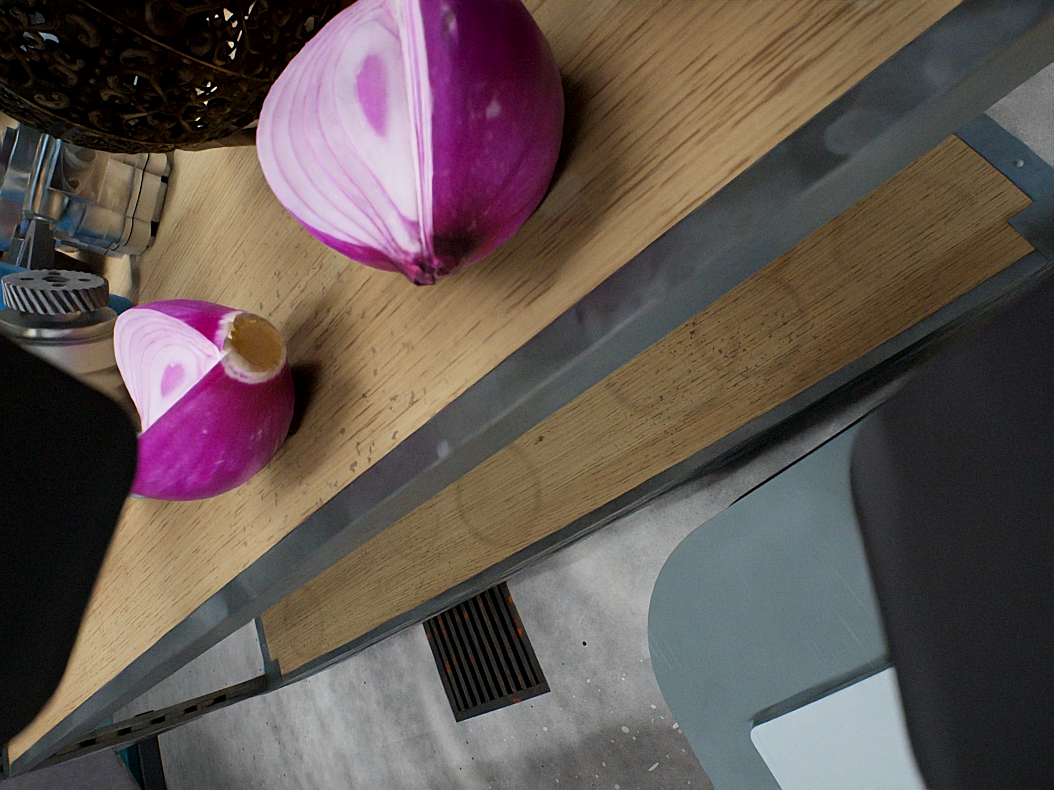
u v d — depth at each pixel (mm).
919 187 384
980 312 402
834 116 88
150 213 316
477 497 610
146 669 239
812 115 91
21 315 197
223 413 133
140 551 262
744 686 379
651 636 428
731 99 101
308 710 1152
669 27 112
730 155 100
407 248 95
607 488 512
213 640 224
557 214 124
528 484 569
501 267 132
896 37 84
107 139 154
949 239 368
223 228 250
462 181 87
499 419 126
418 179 93
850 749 323
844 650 344
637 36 117
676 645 414
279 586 183
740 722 376
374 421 154
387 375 154
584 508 524
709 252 99
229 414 134
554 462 553
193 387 127
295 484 176
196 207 281
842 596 350
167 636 227
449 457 135
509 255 131
